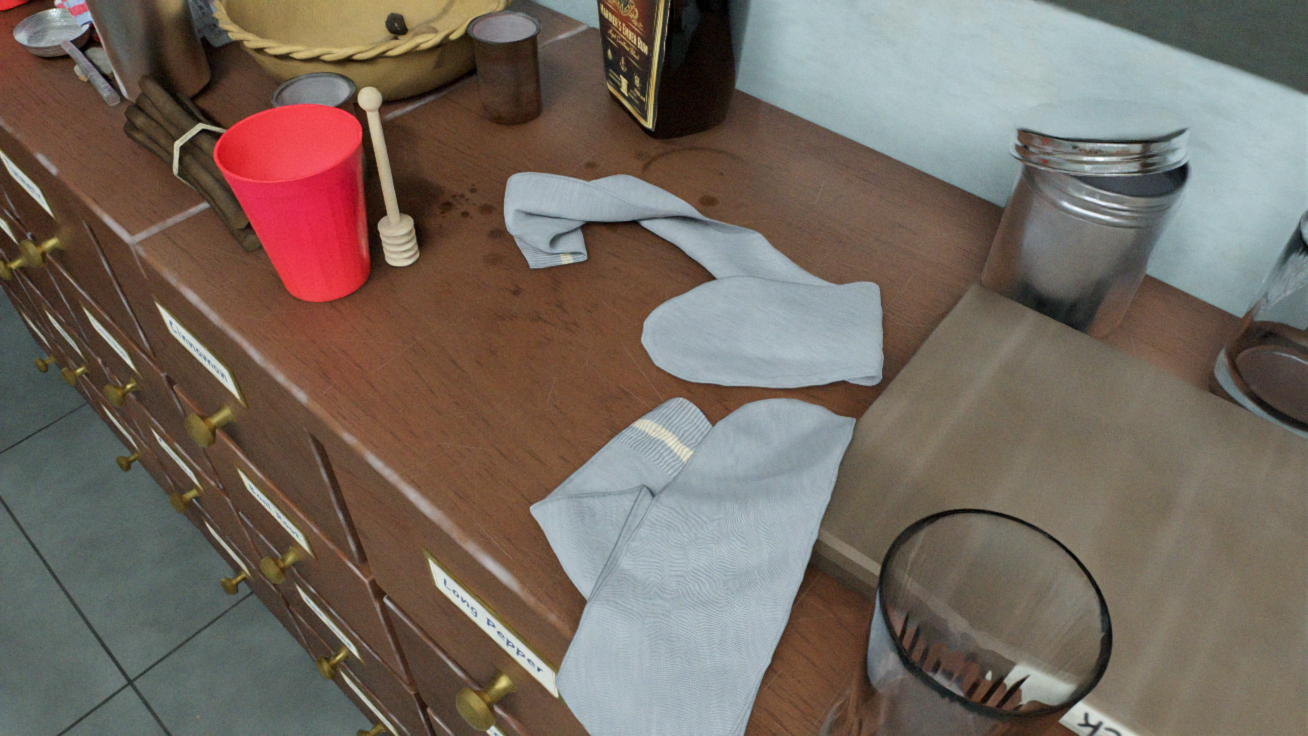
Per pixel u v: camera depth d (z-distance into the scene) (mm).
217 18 634
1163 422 428
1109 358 458
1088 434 422
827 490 389
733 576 380
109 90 655
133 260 565
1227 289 523
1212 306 528
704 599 374
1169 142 425
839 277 537
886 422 425
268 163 497
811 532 380
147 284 633
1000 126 568
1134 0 474
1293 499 397
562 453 439
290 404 480
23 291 1292
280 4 720
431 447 440
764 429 450
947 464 408
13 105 661
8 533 1484
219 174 549
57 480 1564
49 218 783
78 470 1581
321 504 622
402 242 522
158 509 1529
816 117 663
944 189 604
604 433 449
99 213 570
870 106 627
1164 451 415
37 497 1537
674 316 505
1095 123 452
